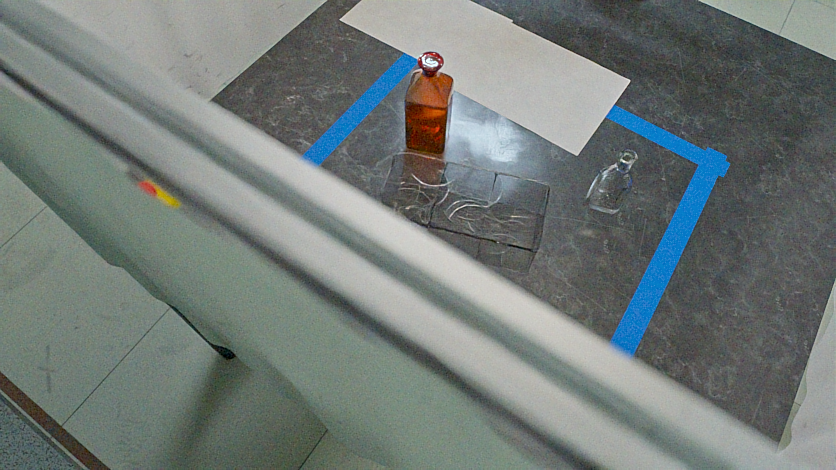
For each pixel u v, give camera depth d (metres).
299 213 0.247
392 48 1.116
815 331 0.838
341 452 1.444
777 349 0.824
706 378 0.801
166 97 0.267
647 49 1.129
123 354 1.559
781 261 0.896
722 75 1.098
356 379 0.308
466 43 1.125
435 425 0.278
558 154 0.994
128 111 0.262
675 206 0.944
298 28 1.141
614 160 0.990
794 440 0.751
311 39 1.126
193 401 1.500
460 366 0.206
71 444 1.437
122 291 1.652
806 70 1.110
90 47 0.283
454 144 1.001
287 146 0.993
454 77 1.079
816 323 0.845
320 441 1.457
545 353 0.213
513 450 0.194
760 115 1.048
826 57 1.131
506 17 1.167
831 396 0.718
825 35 2.256
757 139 1.020
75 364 1.542
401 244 0.230
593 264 0.888
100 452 1.431
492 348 0.209
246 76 1.074
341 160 0.979
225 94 1.050
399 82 1.072
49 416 1.470
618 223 0.926
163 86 0.270
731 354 0.819
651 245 0.907
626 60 1.112
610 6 1.191
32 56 0.279
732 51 1.132
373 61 1.098
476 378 0.204
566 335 0.212
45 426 1.457
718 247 0.907
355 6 1.175
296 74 1.078
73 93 0.267
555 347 0.209
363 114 1.031
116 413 1.480
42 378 1.521
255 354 0.589
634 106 1.053
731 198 0.955
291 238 0.230
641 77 1.090
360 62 1.096
